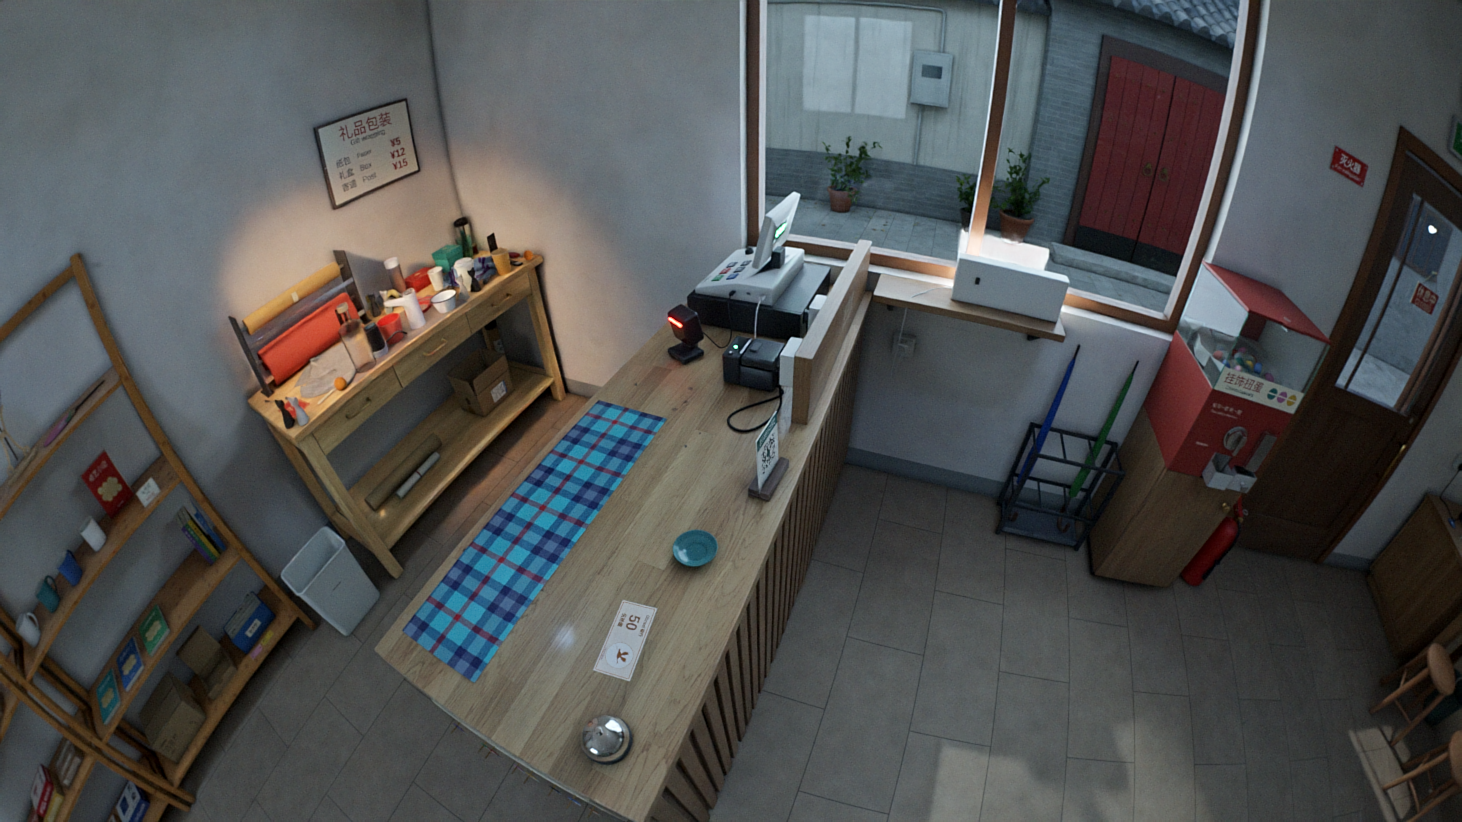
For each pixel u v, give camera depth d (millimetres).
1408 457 1189
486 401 2444
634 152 1891
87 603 581
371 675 1448
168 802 572
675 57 1605
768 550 1002
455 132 2079
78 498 606
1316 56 750
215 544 1194
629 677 768
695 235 2035
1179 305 1534
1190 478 1429
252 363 1346
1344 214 973
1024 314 1638
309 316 1584
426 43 1765
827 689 1598
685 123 1756
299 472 1653
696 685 765
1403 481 1250
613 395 1382
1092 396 1827
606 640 820
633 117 1798
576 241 2249
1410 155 701
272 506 1566
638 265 2217
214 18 733
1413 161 677
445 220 2293
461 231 2349
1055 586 1885
